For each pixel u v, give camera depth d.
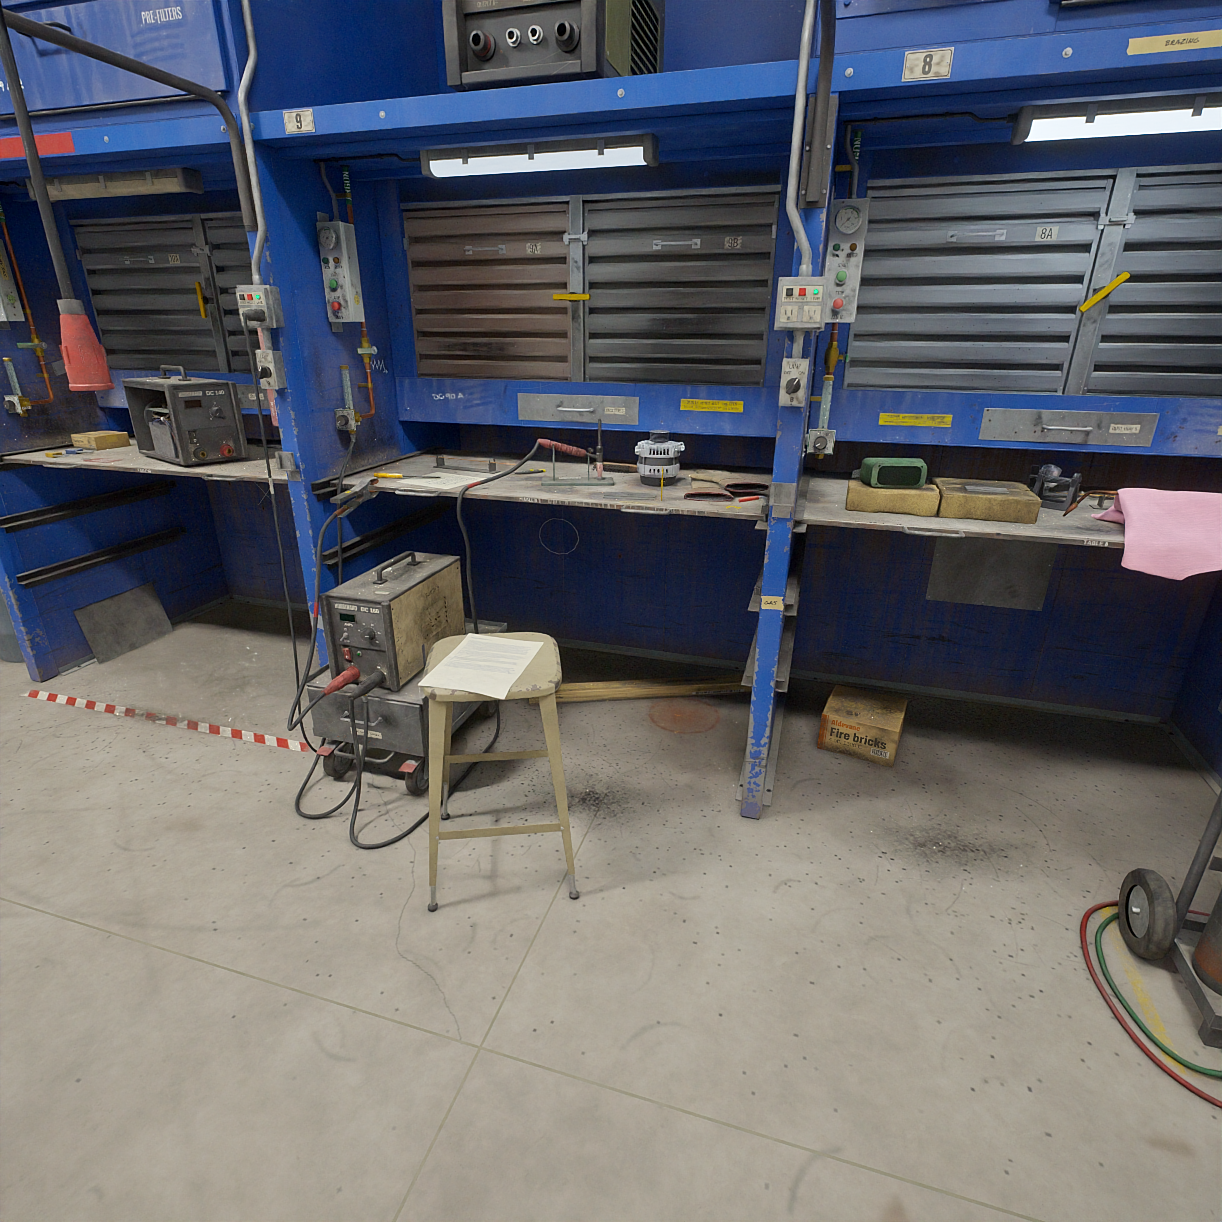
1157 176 1.784
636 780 2.295
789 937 1.705
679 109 1.561
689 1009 1.523
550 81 1.647
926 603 2.729
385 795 2.216
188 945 1.676
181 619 3.520
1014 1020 1.502
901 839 2.035
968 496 1.816
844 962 1.638
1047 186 1.820
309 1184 1.209
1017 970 1.620
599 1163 1.242
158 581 3.374
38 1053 1.425
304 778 2.298
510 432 2.983
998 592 2.636
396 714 2.103
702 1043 1.451
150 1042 1.448
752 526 2.822
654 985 1.579
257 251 1.895
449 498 3.034
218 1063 1.407
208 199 2.504
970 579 2.649
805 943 1.689
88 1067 1.399
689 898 1.820
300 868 1.915
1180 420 1.901
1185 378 1.879
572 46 1.605
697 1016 1.508
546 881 1.874
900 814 2.140
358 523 2.447
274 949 1.666
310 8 1.968
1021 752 2.457
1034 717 2.677
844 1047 1.444
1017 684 2.737
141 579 3.286
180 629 3.424
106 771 2.329
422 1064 1.407
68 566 2.948
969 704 2.768
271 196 1.910
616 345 2.285
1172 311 1.868
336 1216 1.166
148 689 2.857
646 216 2.124
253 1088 1.361
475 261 2.362
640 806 2.170
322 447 2.226
